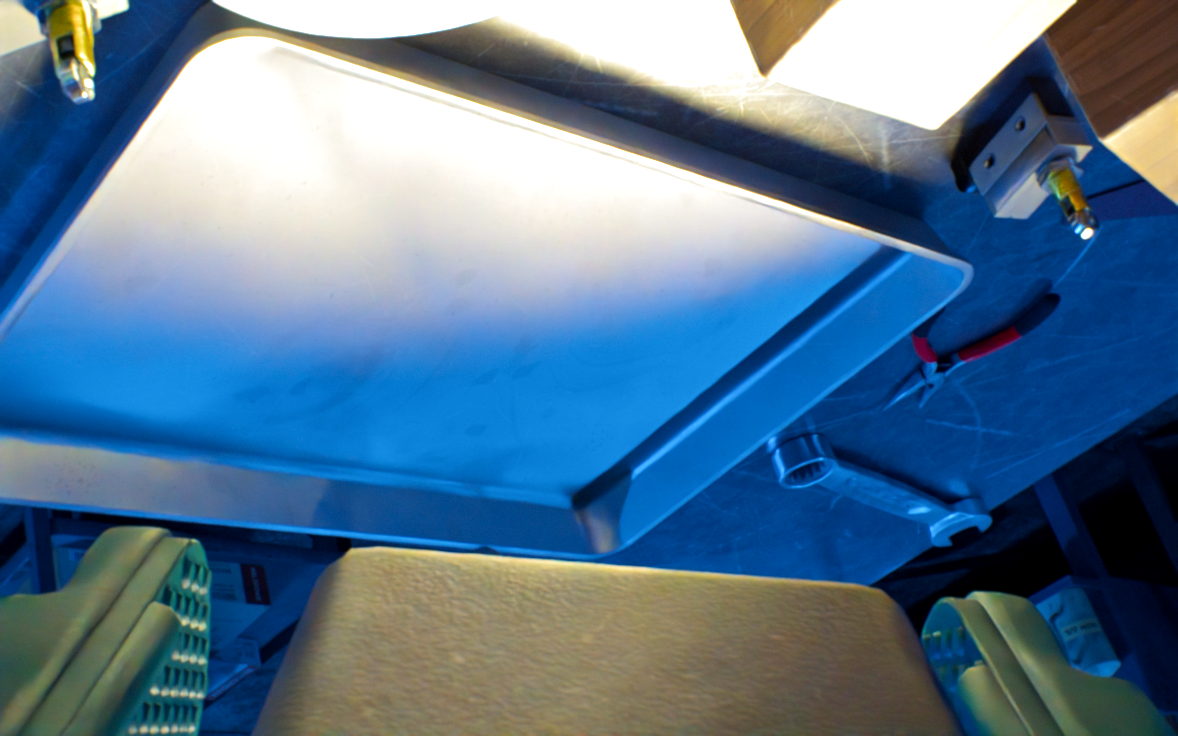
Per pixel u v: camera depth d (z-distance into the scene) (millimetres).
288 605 2630
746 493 1033
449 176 674
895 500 1084
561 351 819
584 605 79
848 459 1032
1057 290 914
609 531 965
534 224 720
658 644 75
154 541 168
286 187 651
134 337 708
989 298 900
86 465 761
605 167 698
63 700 132
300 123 621
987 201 749
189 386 753
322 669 70
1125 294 942
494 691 69
